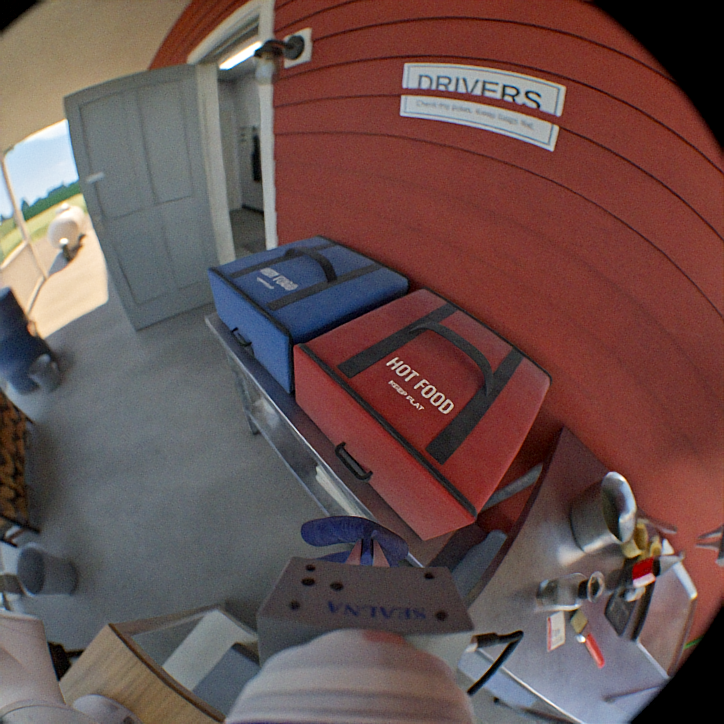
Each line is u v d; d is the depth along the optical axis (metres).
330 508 0.990
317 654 0.067
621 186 0.186
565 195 0.301
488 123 0.327
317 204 0.897
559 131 0.225
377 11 0.239
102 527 1.013
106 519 1.047
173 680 0.225
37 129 1.347
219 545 1.057
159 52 0.985
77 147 0.839
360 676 0.051
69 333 2.072
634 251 0.228
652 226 0.166
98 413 1.485
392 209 0.668
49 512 0.981
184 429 1.462
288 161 0.864
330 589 0.129
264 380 0.691
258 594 0.921
